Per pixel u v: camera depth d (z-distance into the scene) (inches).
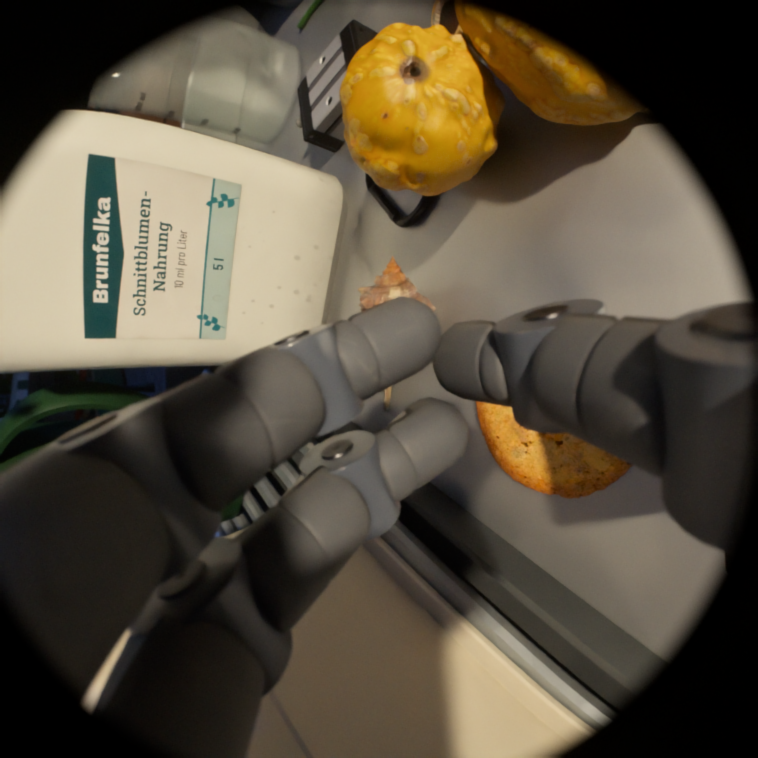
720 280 3.65
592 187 4.73
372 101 4.16
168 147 6.02
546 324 2.12
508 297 5.98
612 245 4.64
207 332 7.95
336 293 9.72
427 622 5.84
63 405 8.27
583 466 4.99
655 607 4.41
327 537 2.14
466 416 6.82
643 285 4.40
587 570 5.22
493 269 6.14
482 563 5.77
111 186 5.70
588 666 5.02
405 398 8.01
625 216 4.45
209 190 6.72
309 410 2.09
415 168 4.68
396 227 7.83
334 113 7.86
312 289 9.12
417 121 4.19
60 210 5.38
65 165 5.11
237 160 6.88
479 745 4.05
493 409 6.07
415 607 6.10
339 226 8.85
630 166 4.28
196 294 7.46
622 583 4.80
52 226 5.40
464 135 4.32
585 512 5.23
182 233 6.78
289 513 2.17
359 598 6.13
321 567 2.07
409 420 2.85
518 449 5.74
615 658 4.25
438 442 2.78
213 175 6.65
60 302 5.98
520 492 6.07
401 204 7.65
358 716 4.32
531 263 5.61
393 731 4.18
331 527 2.18
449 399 7.10
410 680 4.88
